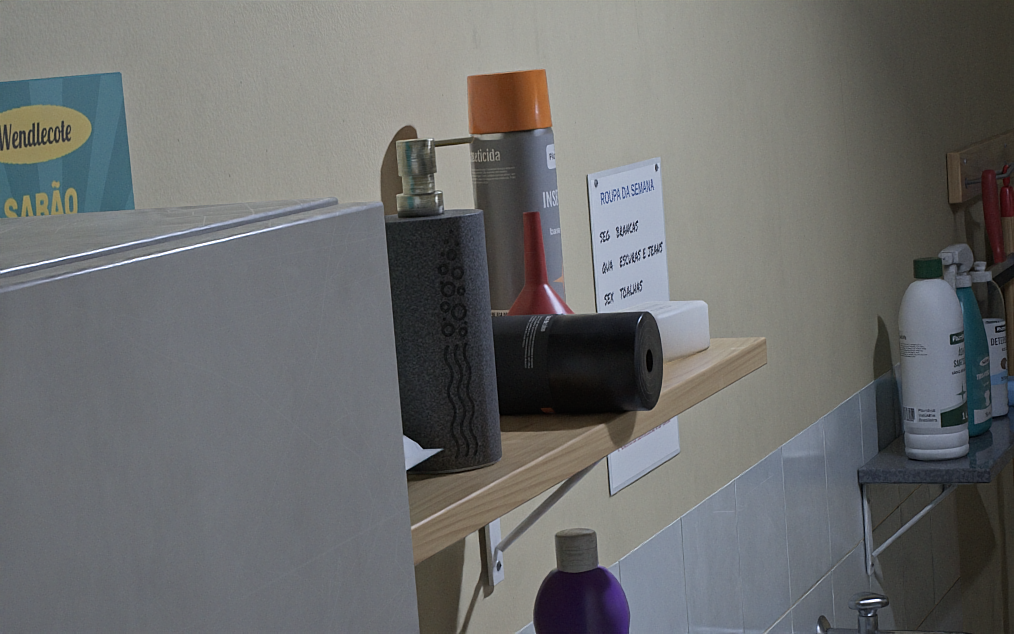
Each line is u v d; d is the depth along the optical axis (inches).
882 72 129.13
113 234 25.56
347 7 68.32
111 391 22.68
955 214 146.38
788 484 110.36
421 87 73.00
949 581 142.84
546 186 70.95
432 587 73.19
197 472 24.16
